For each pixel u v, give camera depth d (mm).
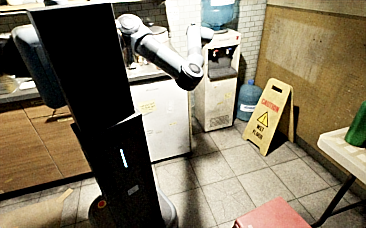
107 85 593
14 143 1304
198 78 731
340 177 1484
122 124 663
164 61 734
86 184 1616
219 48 1706
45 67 575
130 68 1302
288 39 1694
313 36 1467
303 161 1671
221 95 1850
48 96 613
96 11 498
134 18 742
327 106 1472
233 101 1927
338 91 1370
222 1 1439
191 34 928
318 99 1533
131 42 738
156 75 1293
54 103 630
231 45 1617
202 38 982
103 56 552
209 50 1691
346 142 834
